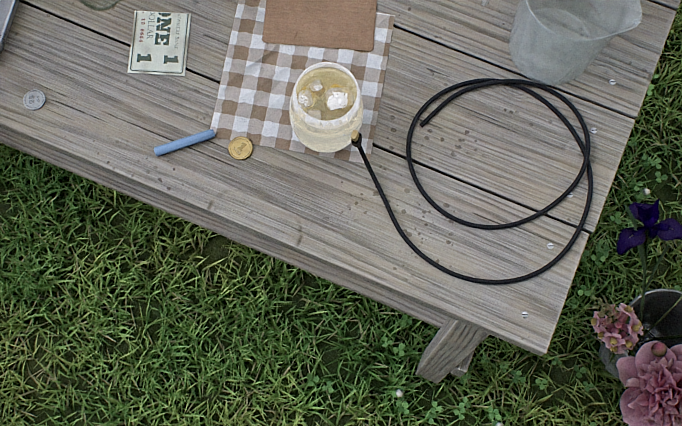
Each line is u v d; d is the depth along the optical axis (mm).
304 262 1584
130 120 1127
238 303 1816
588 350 1816
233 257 1838
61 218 1882
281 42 1150
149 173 1109
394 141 1121
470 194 1104
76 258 1849
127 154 1115
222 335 1814
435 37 1156
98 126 1124
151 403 1780
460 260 1083
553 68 1093
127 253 1848
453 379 1801
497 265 1081
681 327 1668
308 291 1817
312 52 1149
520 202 1102
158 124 1125
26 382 1798
